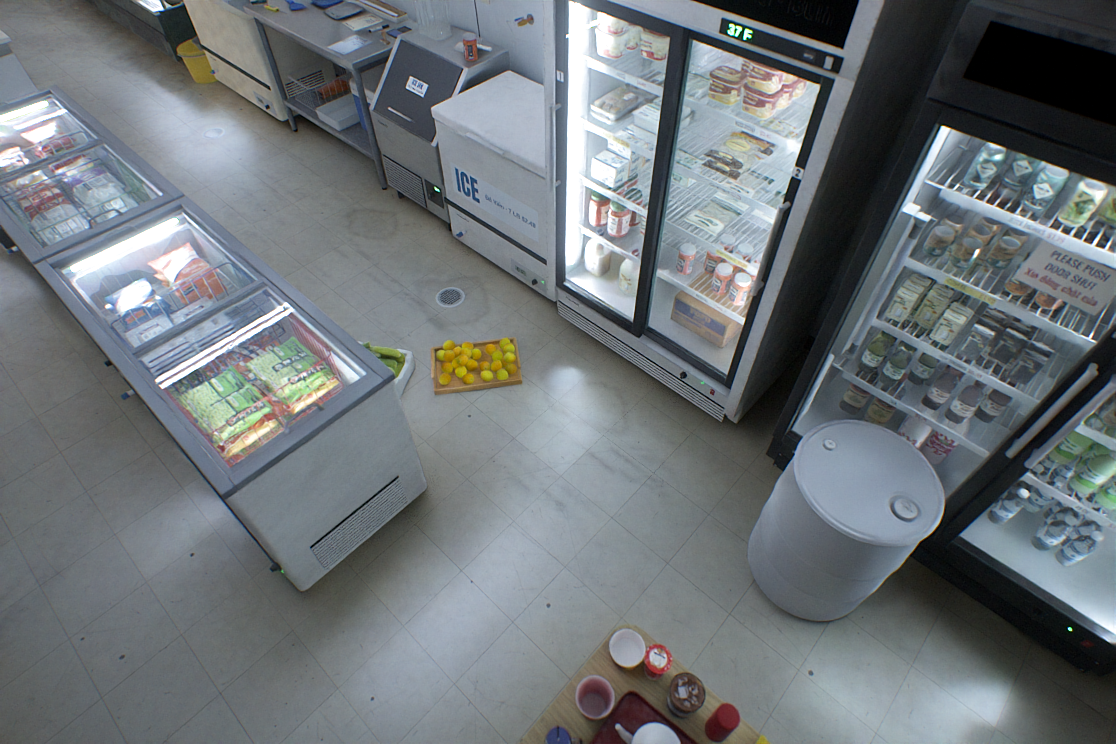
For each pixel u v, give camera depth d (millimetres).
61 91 3556
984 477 2113
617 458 3003
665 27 2043
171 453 3025
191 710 2315
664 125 2266
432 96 3594
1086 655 2281
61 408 3197
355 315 3618
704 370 2946
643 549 2711
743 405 2958
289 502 2181
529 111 3327
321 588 2605
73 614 2538
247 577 2635
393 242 4038
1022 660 2422
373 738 2257
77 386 3288
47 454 3022
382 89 3797
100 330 2369
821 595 2300
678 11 1976
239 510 2025
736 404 2861
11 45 5892
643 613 2538
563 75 2464
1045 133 1470
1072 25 1354
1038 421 1812
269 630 2497
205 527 2779
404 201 4319
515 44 3672
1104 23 1361
